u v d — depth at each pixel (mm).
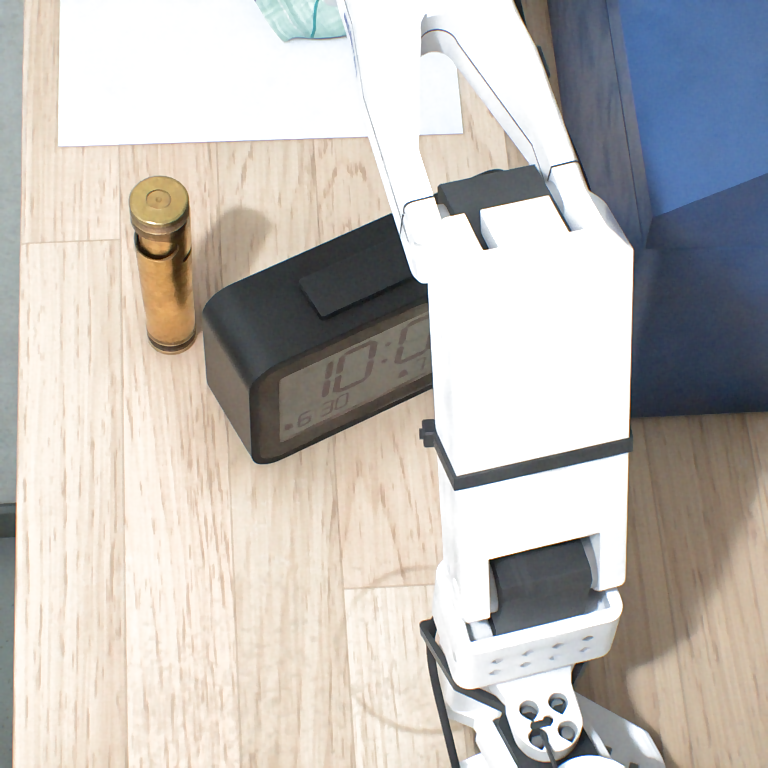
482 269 591
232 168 915
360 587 821
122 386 861
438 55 947
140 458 846
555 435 635
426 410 860
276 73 940
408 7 647
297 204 907
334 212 906
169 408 857
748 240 754
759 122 731
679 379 833
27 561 822
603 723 779
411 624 814
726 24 755
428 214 619
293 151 921
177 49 945
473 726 765
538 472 641
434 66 944
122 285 885
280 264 806
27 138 920
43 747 786
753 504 843
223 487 840
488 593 671
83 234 897
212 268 890
